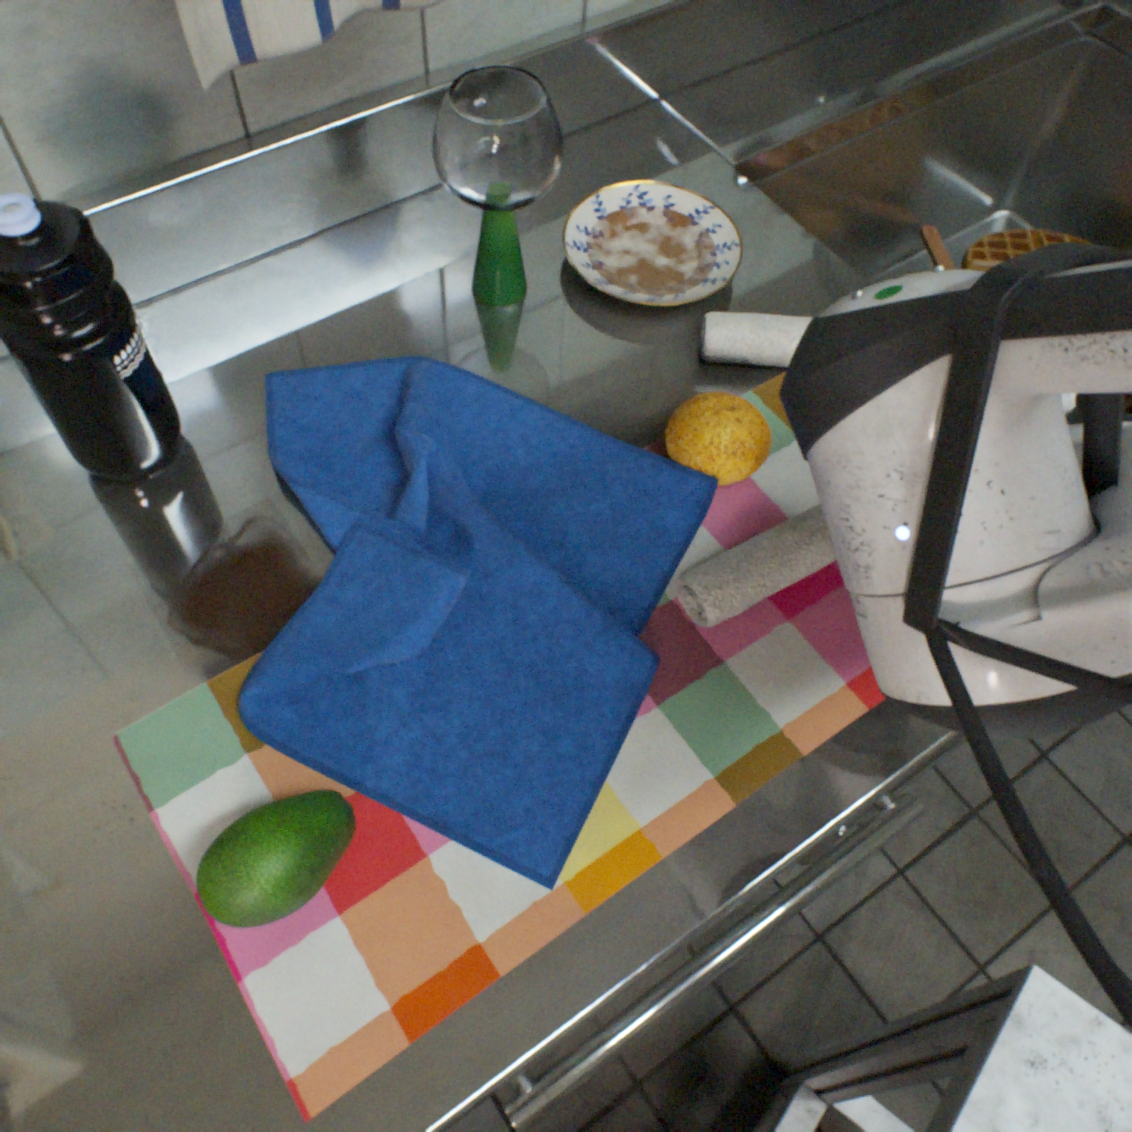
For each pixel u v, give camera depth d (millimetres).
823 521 640
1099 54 1092
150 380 620
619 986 522
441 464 675
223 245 766
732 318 735
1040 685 362
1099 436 378
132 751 575
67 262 527
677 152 890
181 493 672
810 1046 1289
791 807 577
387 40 748
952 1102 663
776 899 771
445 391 727
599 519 674
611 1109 1241
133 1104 483
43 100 636
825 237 1069
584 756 585
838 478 381
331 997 511
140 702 592
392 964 521
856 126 957
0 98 620
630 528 671
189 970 516
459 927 532
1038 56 1064
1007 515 354
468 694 602
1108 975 273
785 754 593
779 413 734
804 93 947
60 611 621
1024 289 312
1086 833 1457
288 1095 488
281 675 591
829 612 646
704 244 813
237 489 676
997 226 1254
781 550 627
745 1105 1250
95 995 507
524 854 553
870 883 1404
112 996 508
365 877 543
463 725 591
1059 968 1356
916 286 361
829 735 601
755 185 930
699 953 751
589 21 833
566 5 820
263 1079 491
